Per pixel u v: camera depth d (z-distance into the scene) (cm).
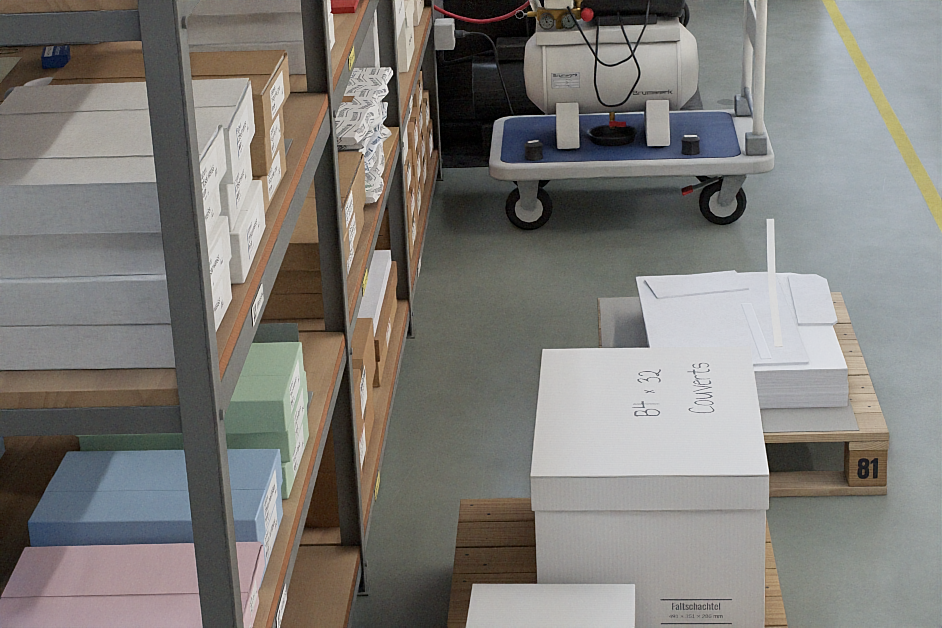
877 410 397.3
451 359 464.0
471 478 407.2
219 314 239.8
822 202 553.7
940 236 524.8
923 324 470.8
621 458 316.3
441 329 481.1
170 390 223.6
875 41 709.8
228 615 232.9
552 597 309.7
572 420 330.1
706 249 523.6
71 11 208.5
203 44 344.9
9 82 348.4
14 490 297.4
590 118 567.2
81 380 226.7
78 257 225.4
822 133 612.3
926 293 488.6
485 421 432.1
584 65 532.3
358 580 359.3
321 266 345.2
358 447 384.3
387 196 429.2
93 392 224.2
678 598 318.5
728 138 544.1
